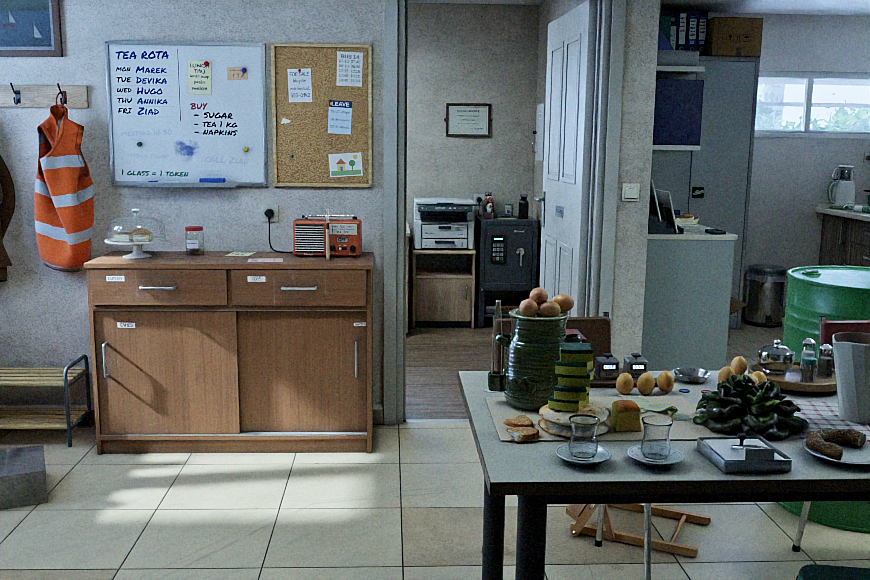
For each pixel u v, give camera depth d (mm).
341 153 3990
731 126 6223
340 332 3775
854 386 1978
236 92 3923
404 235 4143
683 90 4237
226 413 3793
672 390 2256
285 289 3647
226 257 3844
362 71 3929
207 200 4016
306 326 3764
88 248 3925
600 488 1651
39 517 3161
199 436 3799
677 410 2027
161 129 3937
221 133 3952
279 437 3816
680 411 2069
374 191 4044
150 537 3017
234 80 3913
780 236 6851
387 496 3389
